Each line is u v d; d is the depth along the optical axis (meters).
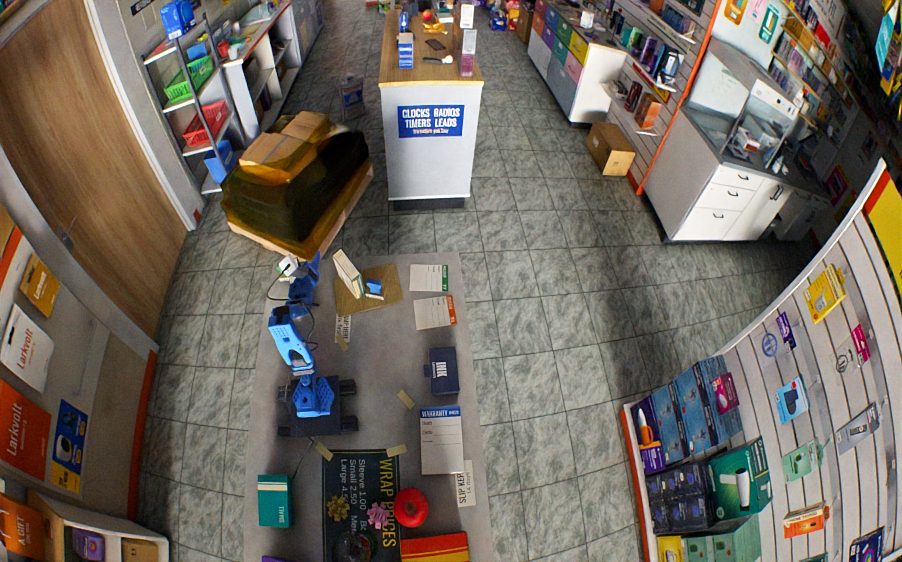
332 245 2.225
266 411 0.776
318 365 0.853
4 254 0.472
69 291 0.939
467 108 1.796
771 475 0.723
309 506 0.665
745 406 0.963
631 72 2.423
